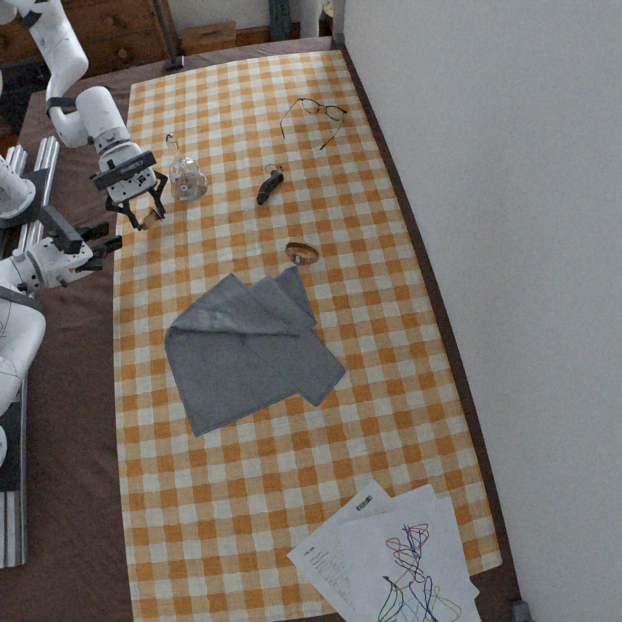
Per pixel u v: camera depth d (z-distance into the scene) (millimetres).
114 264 893
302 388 792
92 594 644
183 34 2151
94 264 695
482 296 677
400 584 657
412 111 804
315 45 1204
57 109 722
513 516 662
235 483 728
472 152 603
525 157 470
